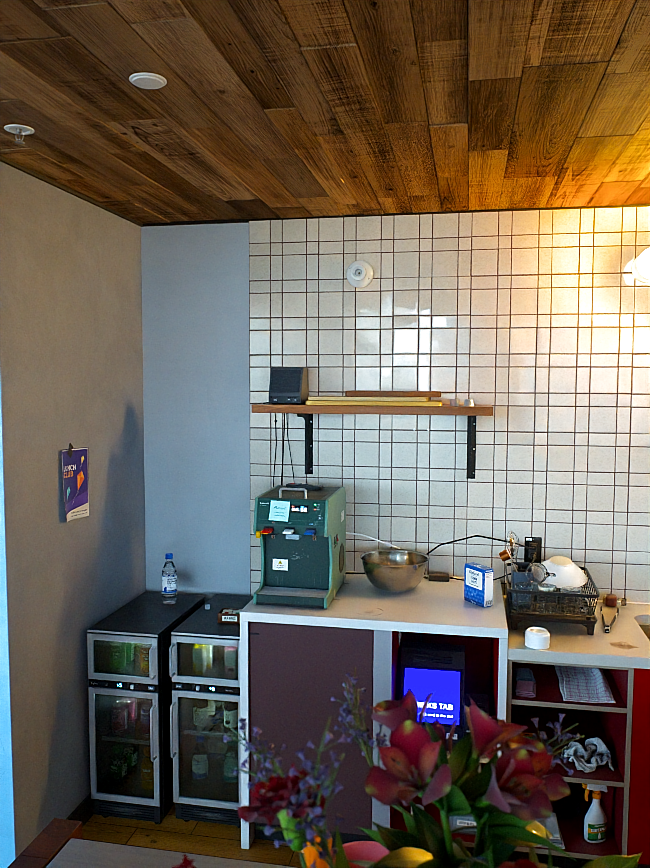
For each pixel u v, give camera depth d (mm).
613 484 3157
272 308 3380
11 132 2163
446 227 3212
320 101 1935
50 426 2752
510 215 3158
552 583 2945
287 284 3360
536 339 3176
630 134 2180
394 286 3271
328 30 1543
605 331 3120
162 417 3526
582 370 3148
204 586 3545
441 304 3238
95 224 3056
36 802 2698
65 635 2879
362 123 2094
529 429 3206
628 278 3088
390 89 1857
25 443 2598
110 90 1861
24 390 2586
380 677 2738
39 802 2717
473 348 3226
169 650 2919
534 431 3204
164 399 3517
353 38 1579
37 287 2653
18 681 2578
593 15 1470
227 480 3487
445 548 3309
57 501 2808
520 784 484
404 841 562
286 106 1977
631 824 2623
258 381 3417
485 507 3265
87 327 3007
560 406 3176
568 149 2327
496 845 556
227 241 3406
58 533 2818
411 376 3284
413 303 3260
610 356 3123
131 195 2948
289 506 2849
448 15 1476
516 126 2117
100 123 2098
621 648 2637
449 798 508
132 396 3422
